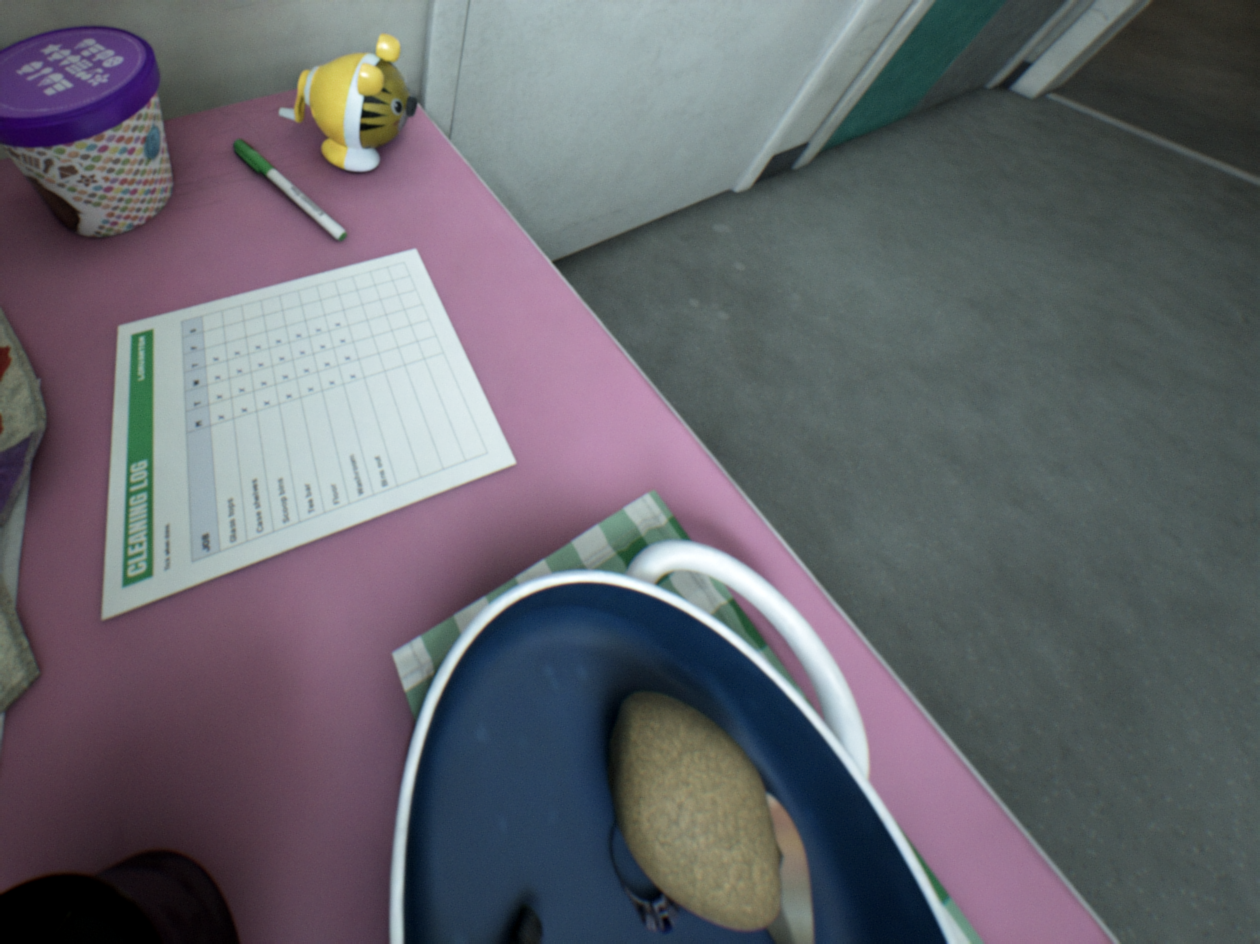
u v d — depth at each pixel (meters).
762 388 1.029
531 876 0.180
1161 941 0.574
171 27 0.523
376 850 0.189
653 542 0.257
